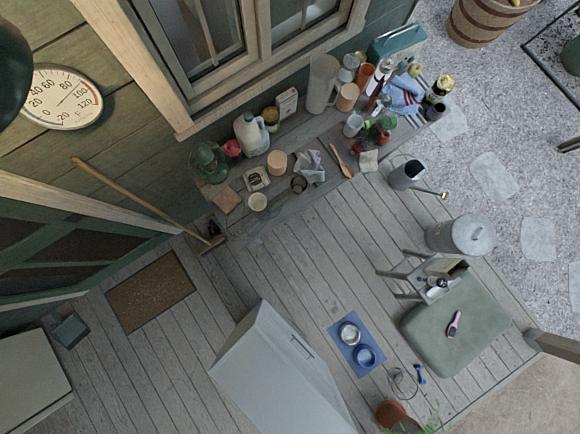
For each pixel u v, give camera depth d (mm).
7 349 1632
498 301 1929
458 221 1658
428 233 1959
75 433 1838
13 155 685
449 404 1831
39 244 1064
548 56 2223
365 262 1986
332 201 2060
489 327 1810
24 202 817
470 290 1847
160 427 1836
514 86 2186
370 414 1829
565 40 2243
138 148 945
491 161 2087
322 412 1142
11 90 318
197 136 1092
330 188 1192
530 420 1810
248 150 1123
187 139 1070
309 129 1236
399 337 1902
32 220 918
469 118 2149
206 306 1955
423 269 1558
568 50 2145
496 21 1950
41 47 521
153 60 664
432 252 1990
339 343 1898
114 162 935
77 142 767
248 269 1991
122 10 530
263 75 1016
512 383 1846
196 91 926
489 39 2134
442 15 2297
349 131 1167
